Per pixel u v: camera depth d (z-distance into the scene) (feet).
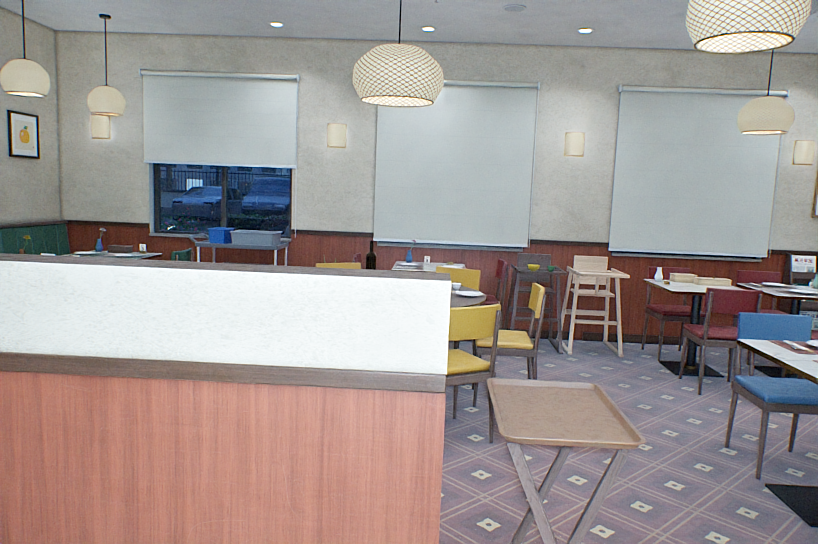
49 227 20.463
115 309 4.877
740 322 11.947
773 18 7.223
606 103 20.343
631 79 20.219
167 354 4.903
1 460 5.072
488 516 9.343
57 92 21.061
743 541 8.928
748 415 14.328
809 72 19.961
